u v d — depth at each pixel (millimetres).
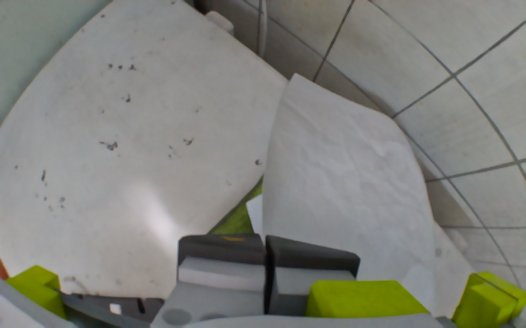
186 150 247
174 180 240
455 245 249
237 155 250
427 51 228
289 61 463
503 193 260
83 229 222
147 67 263
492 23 140
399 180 226
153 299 209
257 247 68
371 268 178
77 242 218
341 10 276
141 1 284
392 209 208
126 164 240
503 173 242
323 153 208
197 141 250
